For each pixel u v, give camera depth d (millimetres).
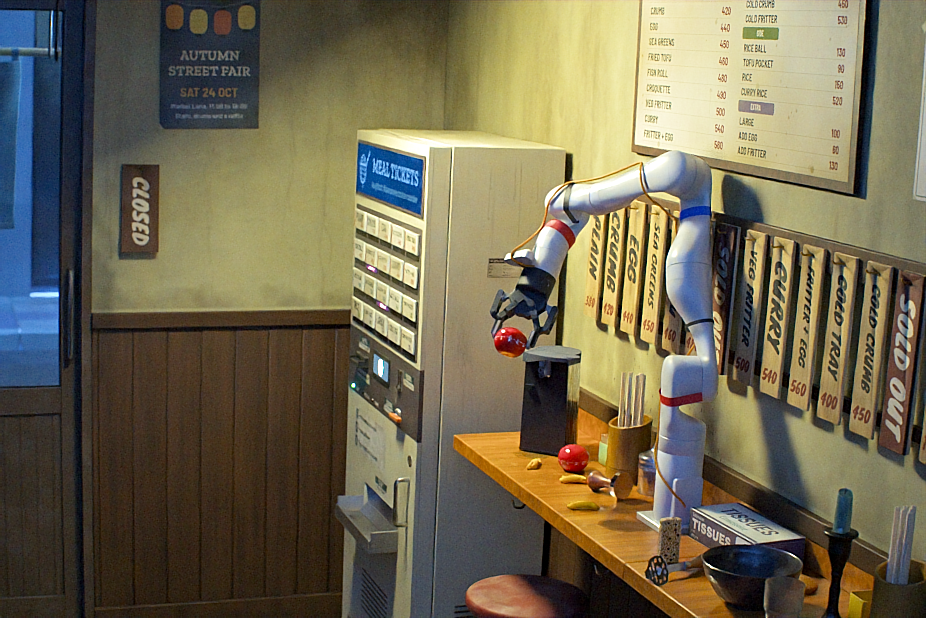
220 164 4507
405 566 3899
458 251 3738
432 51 4667
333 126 4603
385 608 4071
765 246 2899
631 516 3060
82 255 4417
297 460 4751
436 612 3892
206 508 4677
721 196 3100
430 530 3847
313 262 4658
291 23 4503
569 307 3837
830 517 2732
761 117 2916
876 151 2582
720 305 3038
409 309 3800
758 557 2649
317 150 4600
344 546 4457
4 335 9220
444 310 3762
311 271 4660
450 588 3893
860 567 2608
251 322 4605
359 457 4287
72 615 4655
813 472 2786
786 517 2841
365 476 4233
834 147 2680
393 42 4620
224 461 4671
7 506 4535
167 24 4377
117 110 4374
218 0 4415
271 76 4512
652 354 3407
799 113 2786
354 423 4329
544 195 3789
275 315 4626
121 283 4468
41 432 4536
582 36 3732
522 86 4107
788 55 2816
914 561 2408
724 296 3024
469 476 3855
